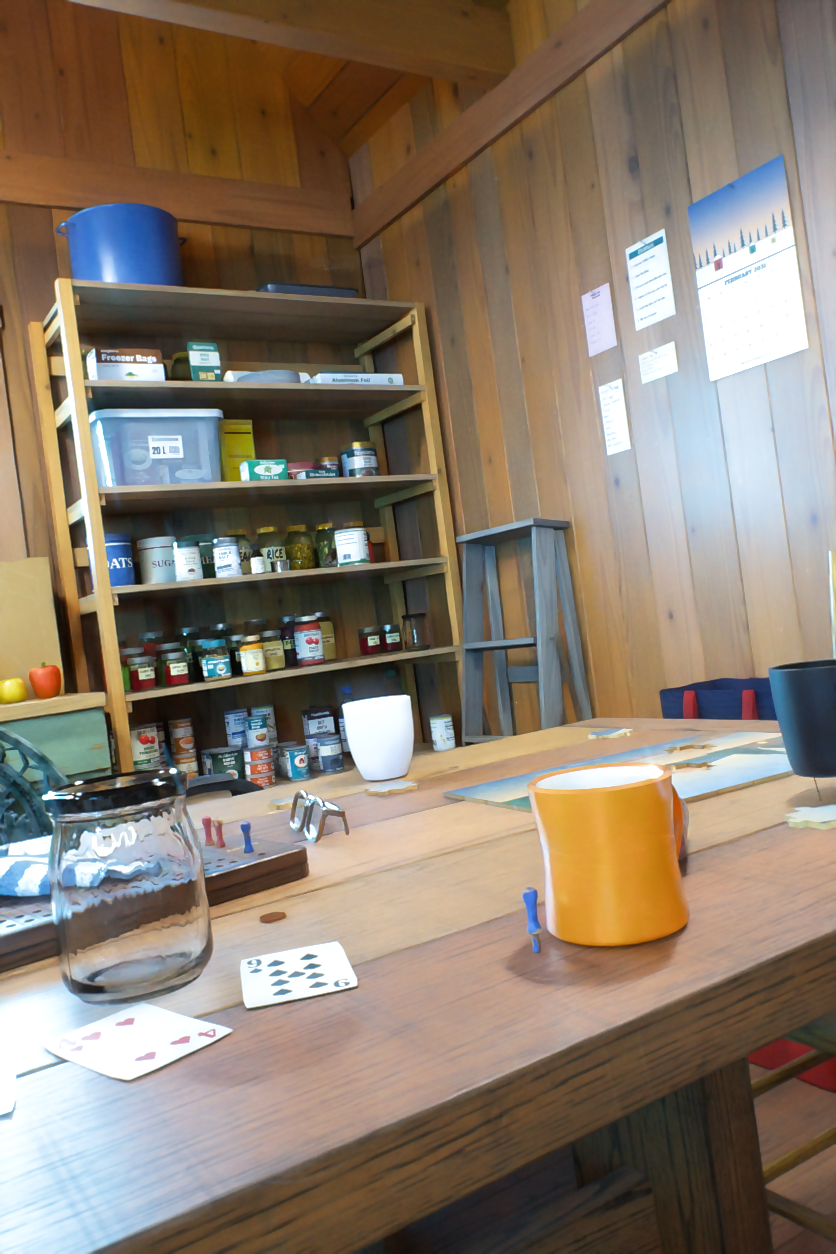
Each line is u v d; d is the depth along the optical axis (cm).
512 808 99.3
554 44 275.9
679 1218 100.4
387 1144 39.6
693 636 260.2
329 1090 43.5
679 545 260.8
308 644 327.0
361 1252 156.2
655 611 270.7
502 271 309.1
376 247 368.1
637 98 256.4
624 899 56.4
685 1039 48.3
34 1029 55.7
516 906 67.0
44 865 77.5
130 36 337.2
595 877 56.8
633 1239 101.7
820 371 221.0
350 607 365.4
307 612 356.3
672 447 259.2
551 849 58.6
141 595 303.1
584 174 275.1
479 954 58.4
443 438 345.4
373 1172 39.2
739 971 50.8
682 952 54.4
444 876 77.2
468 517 338.0
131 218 294.7
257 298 309.8
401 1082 43.3
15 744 200.2
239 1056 48.3
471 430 331.3
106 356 292.3
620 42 259.2
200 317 320.4
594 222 273.9
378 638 358.6
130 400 301.7
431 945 61.1
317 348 365.9
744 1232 97.3
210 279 346.0
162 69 342.3
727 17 231.2
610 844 56.4
